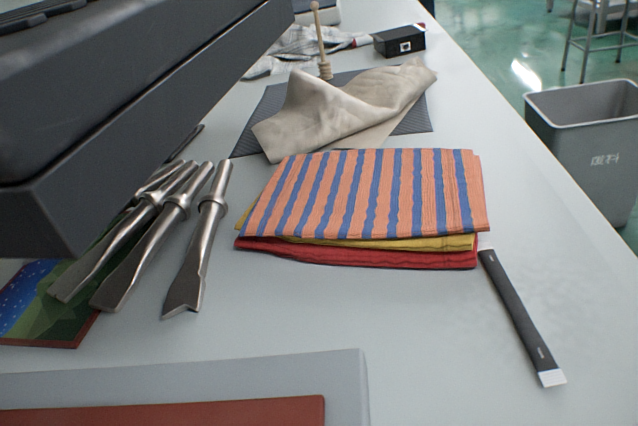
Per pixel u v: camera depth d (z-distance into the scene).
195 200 0.427
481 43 3.021
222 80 0.243
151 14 0.181
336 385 0.212
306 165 0.393
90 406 0.229
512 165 0.365
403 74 0.485
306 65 0.708
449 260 0.279
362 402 0.202
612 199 1.265
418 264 0.286
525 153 0.376
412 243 0.285
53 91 0.132
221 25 0.244
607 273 0.254
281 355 0.234
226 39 0.248
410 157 0.368
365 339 0.254
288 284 0.305
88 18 0.152
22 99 0.121
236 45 0.261
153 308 0.313
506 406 0.204
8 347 0.309
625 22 2.191
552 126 1.125
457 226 0.275
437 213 0.300
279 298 0.296
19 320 0.327
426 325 0.253
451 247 0.274
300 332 0.269
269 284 0.309
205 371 0.234
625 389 0.197
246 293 0.306
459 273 0.280
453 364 0.229
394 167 0.360
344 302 0.281
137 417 0.211
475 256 0.272
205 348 0.273
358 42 0.729
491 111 0.452
